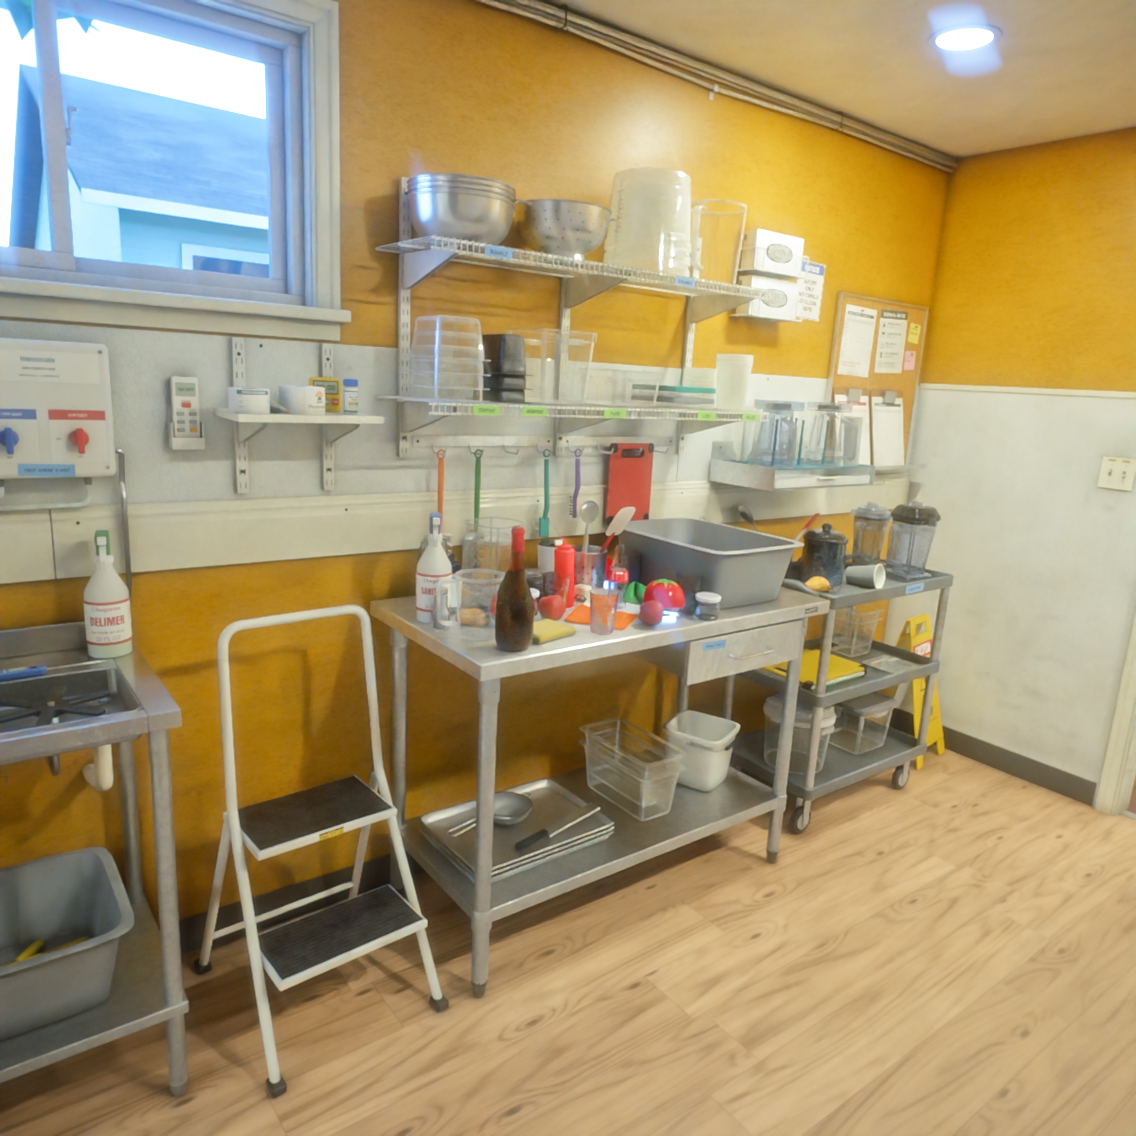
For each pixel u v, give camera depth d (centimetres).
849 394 329.7
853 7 214.5
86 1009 166.6
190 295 182.3
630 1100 180.1
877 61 248.3
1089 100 270.2
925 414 363.8
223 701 183.4
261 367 198.0
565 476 258.6
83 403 170.5
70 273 174.9
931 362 359.5
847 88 271.7
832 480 294.0
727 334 288.2
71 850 195.2
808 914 247.6
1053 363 320.8
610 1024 201.0
